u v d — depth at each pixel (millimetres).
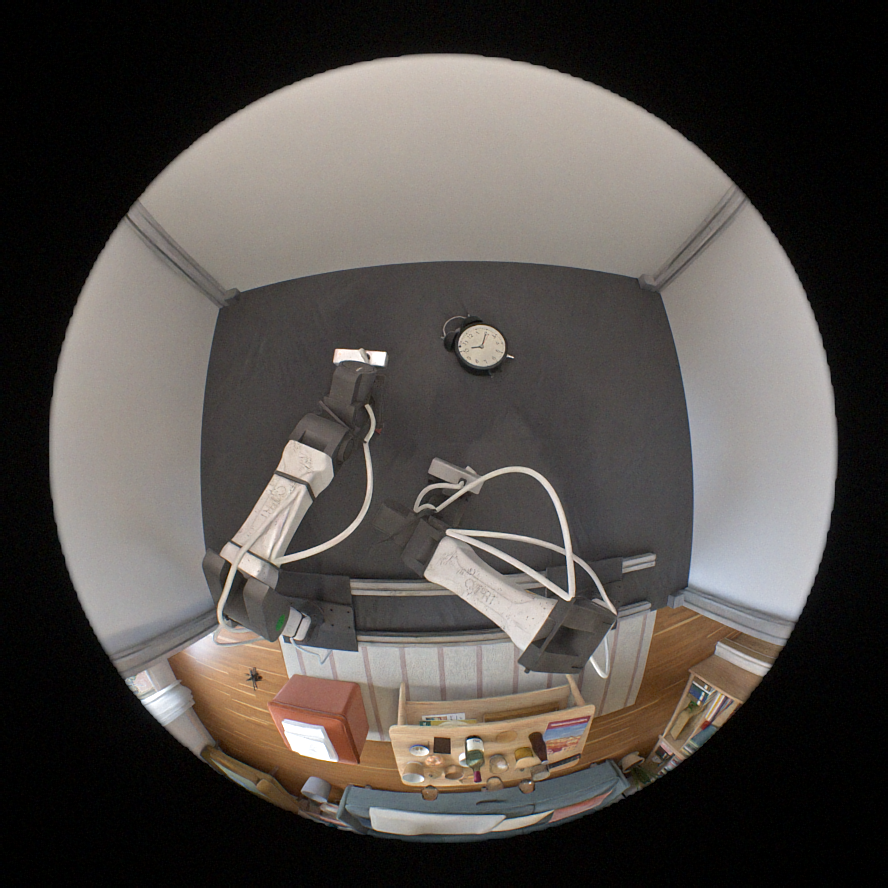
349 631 663
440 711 1265
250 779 884
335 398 461
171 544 580
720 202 325
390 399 760
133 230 279
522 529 732
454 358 770
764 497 445
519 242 708
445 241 711
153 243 390
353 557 726
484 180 498
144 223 296
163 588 509
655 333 781
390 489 741
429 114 316
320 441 424
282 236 604
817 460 251
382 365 541
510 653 1450
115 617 291
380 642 679
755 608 393
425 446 750
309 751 946
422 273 793
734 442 564
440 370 767
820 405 227
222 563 294
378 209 575
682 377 766
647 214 509
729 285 475
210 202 398
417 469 745
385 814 900
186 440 685
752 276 373
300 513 390
